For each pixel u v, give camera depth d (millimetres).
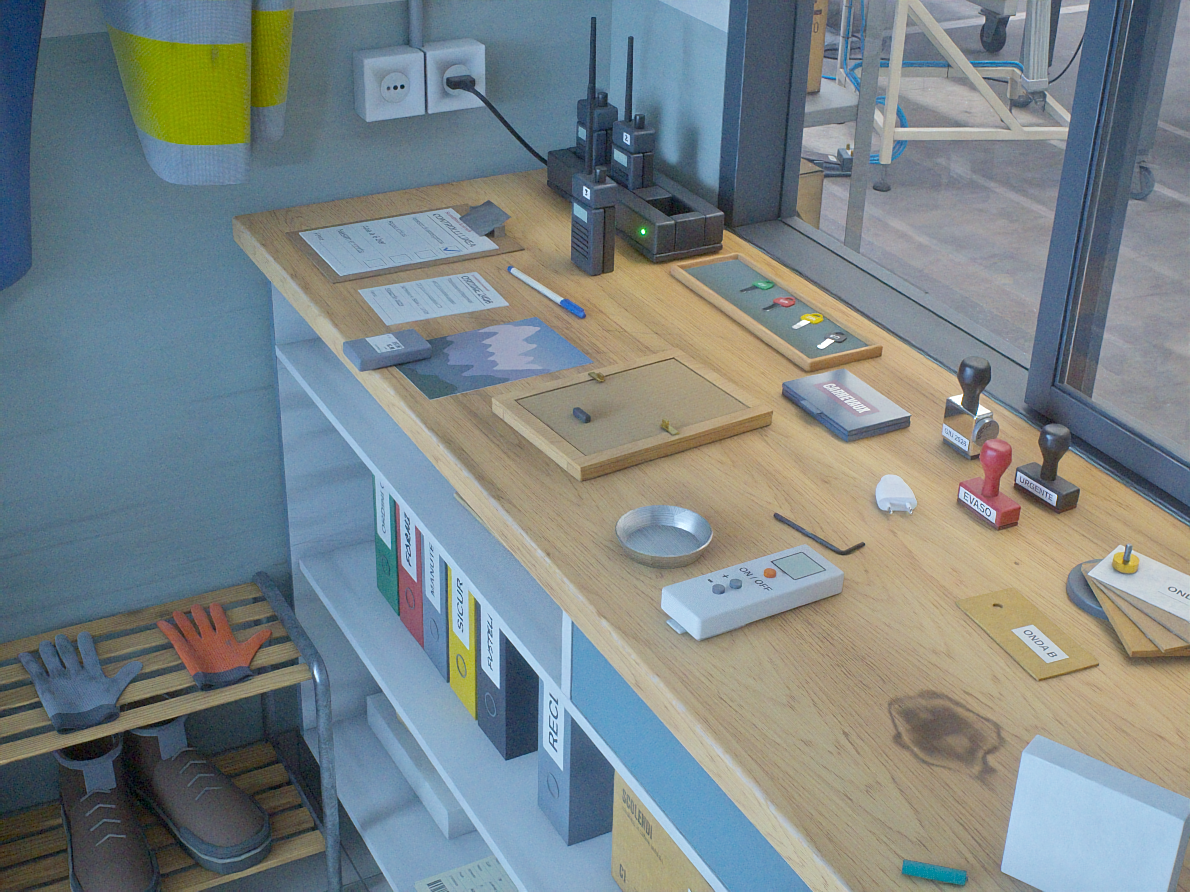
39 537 2317
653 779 1497
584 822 1951
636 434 1685
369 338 1862
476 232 2170
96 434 2290
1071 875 1137
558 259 2115
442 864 2373
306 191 2278
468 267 2086
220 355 2325
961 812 1227
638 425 1702
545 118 2401
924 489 1635
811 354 1877
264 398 2386
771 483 1638
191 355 2304
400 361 1842
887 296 2026
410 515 1945
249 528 2469
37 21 2014
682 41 2223
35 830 2431
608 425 1700
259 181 2240
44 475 2280
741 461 1675
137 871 2263
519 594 1791
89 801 2331
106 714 2165
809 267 2098
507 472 1645
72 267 2172
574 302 2002
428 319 1950
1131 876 1107
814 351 1884
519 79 2354
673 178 2319
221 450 2390
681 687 1350
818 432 1731
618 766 1561
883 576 1499
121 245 2190
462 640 2132
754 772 1261
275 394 2359
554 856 1942
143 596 2435
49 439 2261
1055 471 1607
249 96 2039
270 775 2533
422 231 2173
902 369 1864
